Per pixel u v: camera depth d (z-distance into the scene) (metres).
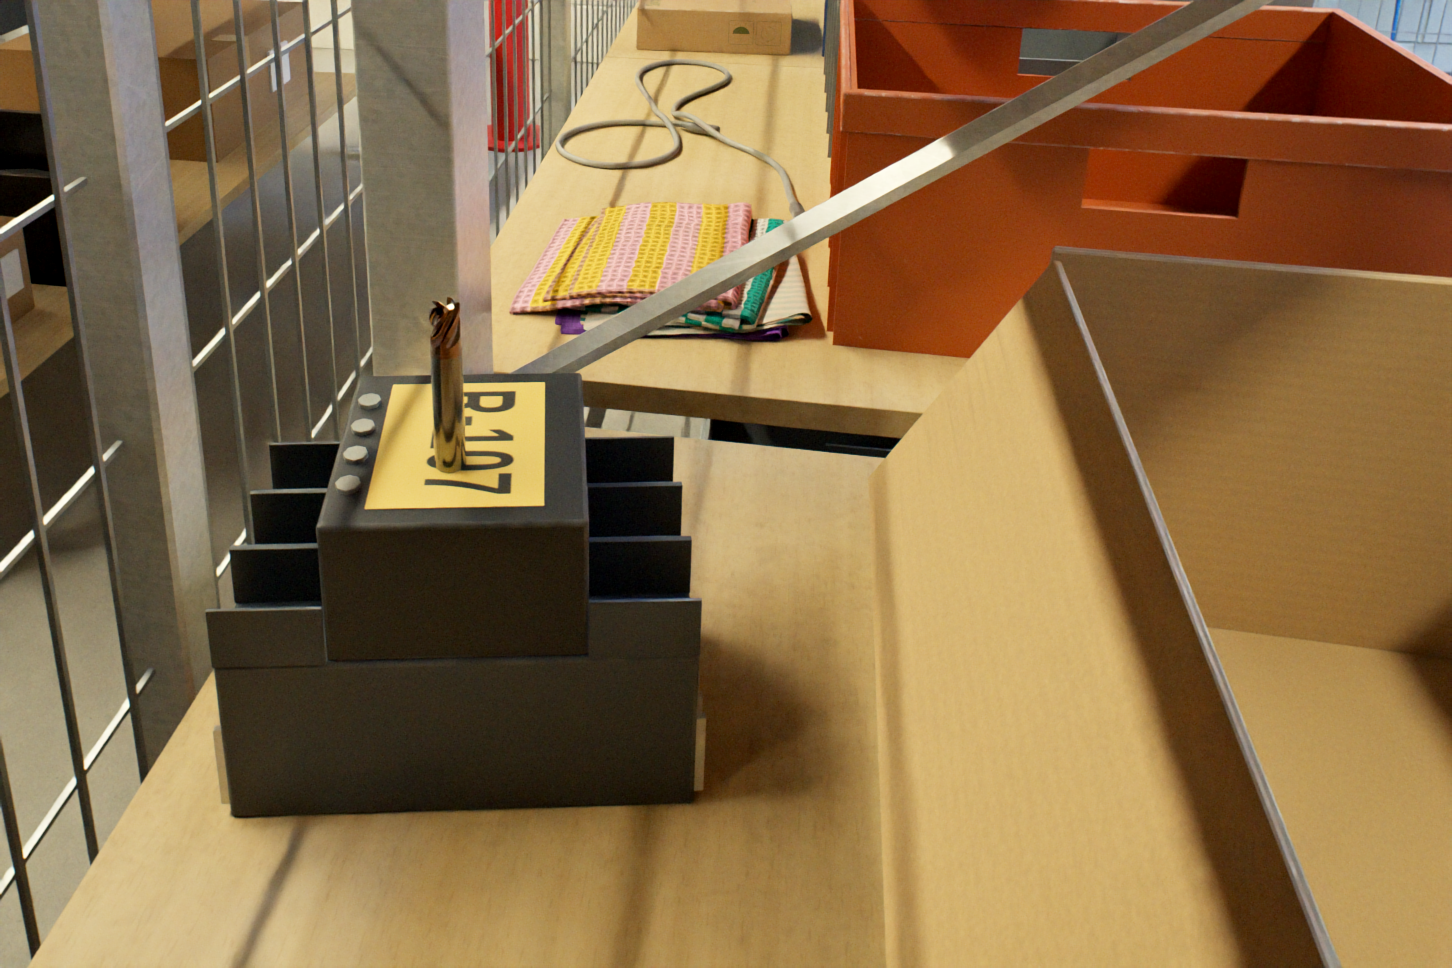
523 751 0.484
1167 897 0.284
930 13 1.118
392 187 0.730
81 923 0.447
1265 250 0.810
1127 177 1.130
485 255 0.807
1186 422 0.558
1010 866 0.340
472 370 0.790
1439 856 0.471
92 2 0.558
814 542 0.652
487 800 0.491
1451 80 0.856
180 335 0.646
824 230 0.724
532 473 0.480
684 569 0.502
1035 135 0.810
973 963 0.332
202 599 0.689
